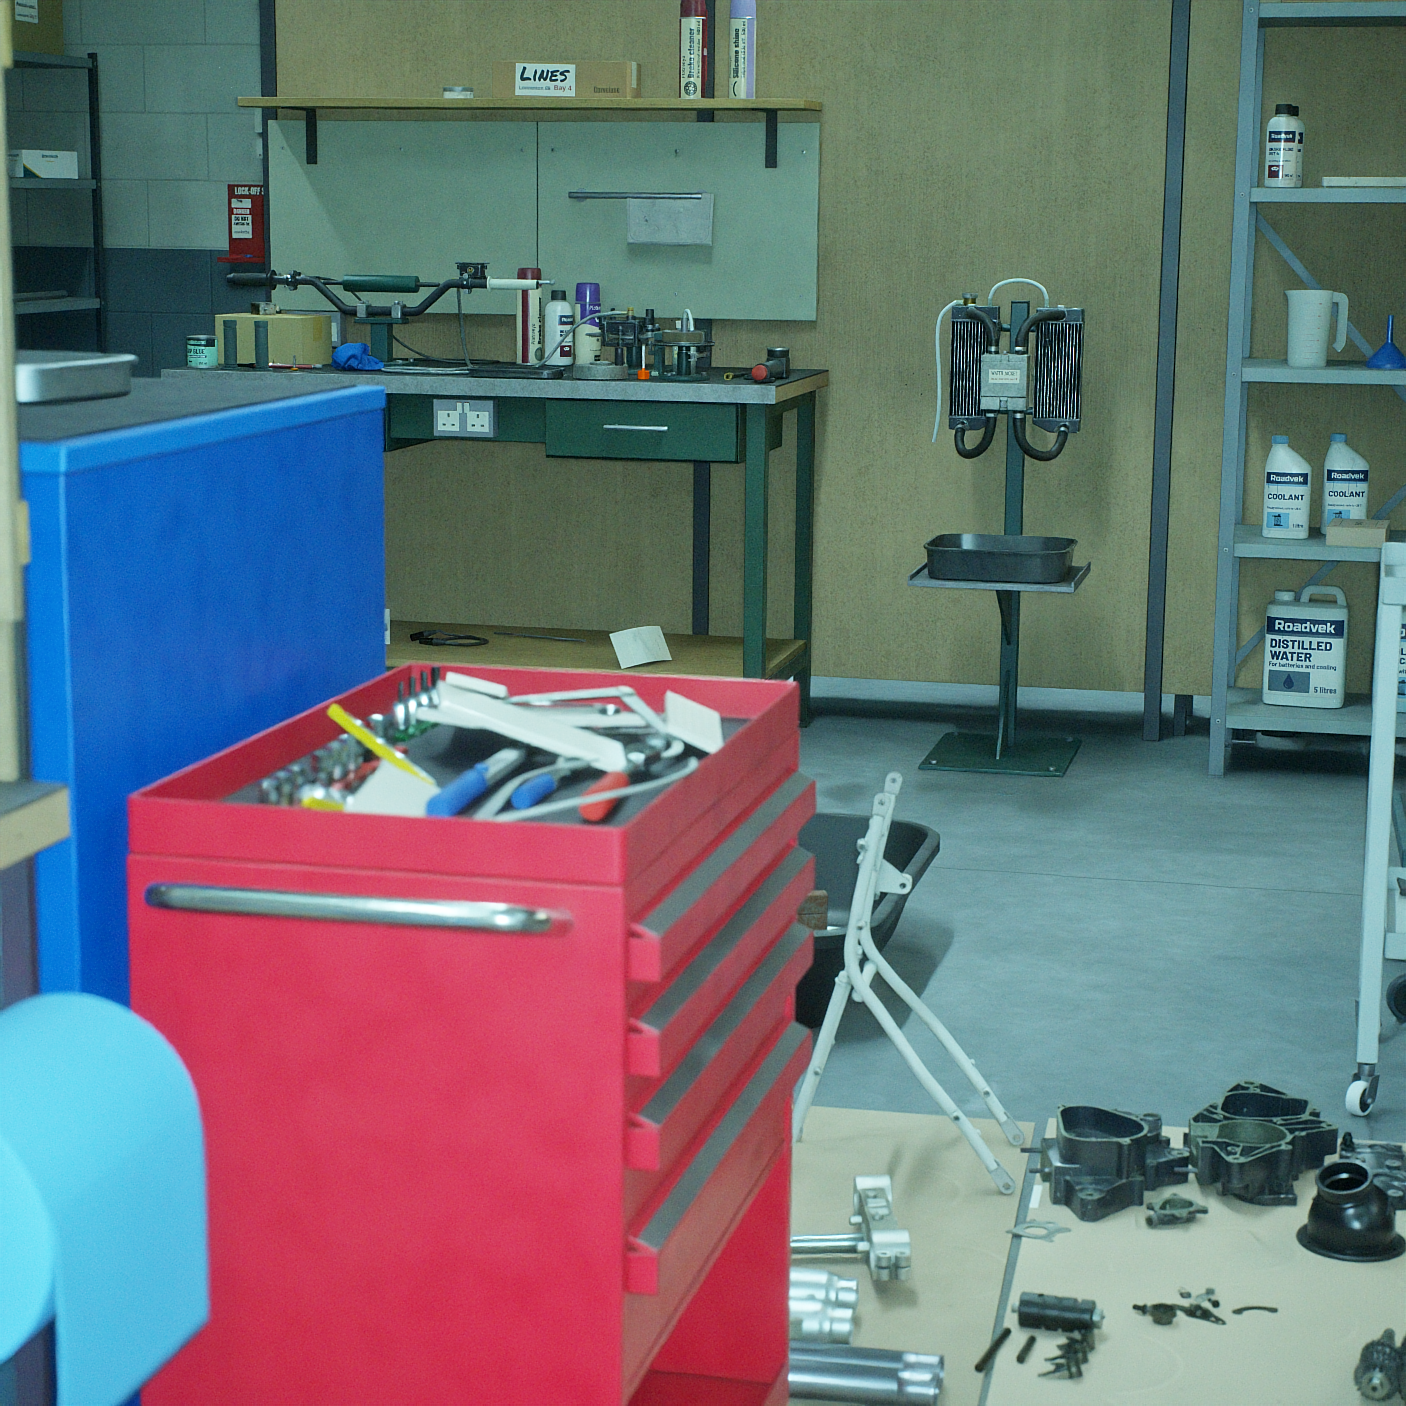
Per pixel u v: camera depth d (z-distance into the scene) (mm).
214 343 6754
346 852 2121
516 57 7006
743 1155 2440
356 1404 2201
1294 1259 3545
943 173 6806
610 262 7000
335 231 7156
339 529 2692
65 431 2201
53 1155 1594
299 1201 2182
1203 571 6824
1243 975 4847
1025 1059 4362
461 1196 2148
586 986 2094
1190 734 7014
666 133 6910
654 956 2104
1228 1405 3116
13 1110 1595
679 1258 2218
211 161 9498
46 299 9414
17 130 9645
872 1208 3508
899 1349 3255
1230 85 6613
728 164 6887
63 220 9662
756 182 6878
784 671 6763
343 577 2710
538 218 7024
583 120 6993
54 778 2163
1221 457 6767
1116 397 6801
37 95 9605
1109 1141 3709
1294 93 6582
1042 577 6348
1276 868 5622
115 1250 1646
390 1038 2140
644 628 6658
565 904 2087
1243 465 6734
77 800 2169
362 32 7088
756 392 6334
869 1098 4167
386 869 2117
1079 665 6936
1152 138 6676
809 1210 3695
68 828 2044
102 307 9607
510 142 7007
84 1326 1610
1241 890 5441
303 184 7154
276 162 7161
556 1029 2106
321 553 2649
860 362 6934
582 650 6851
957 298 6850
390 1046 2141
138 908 2171
